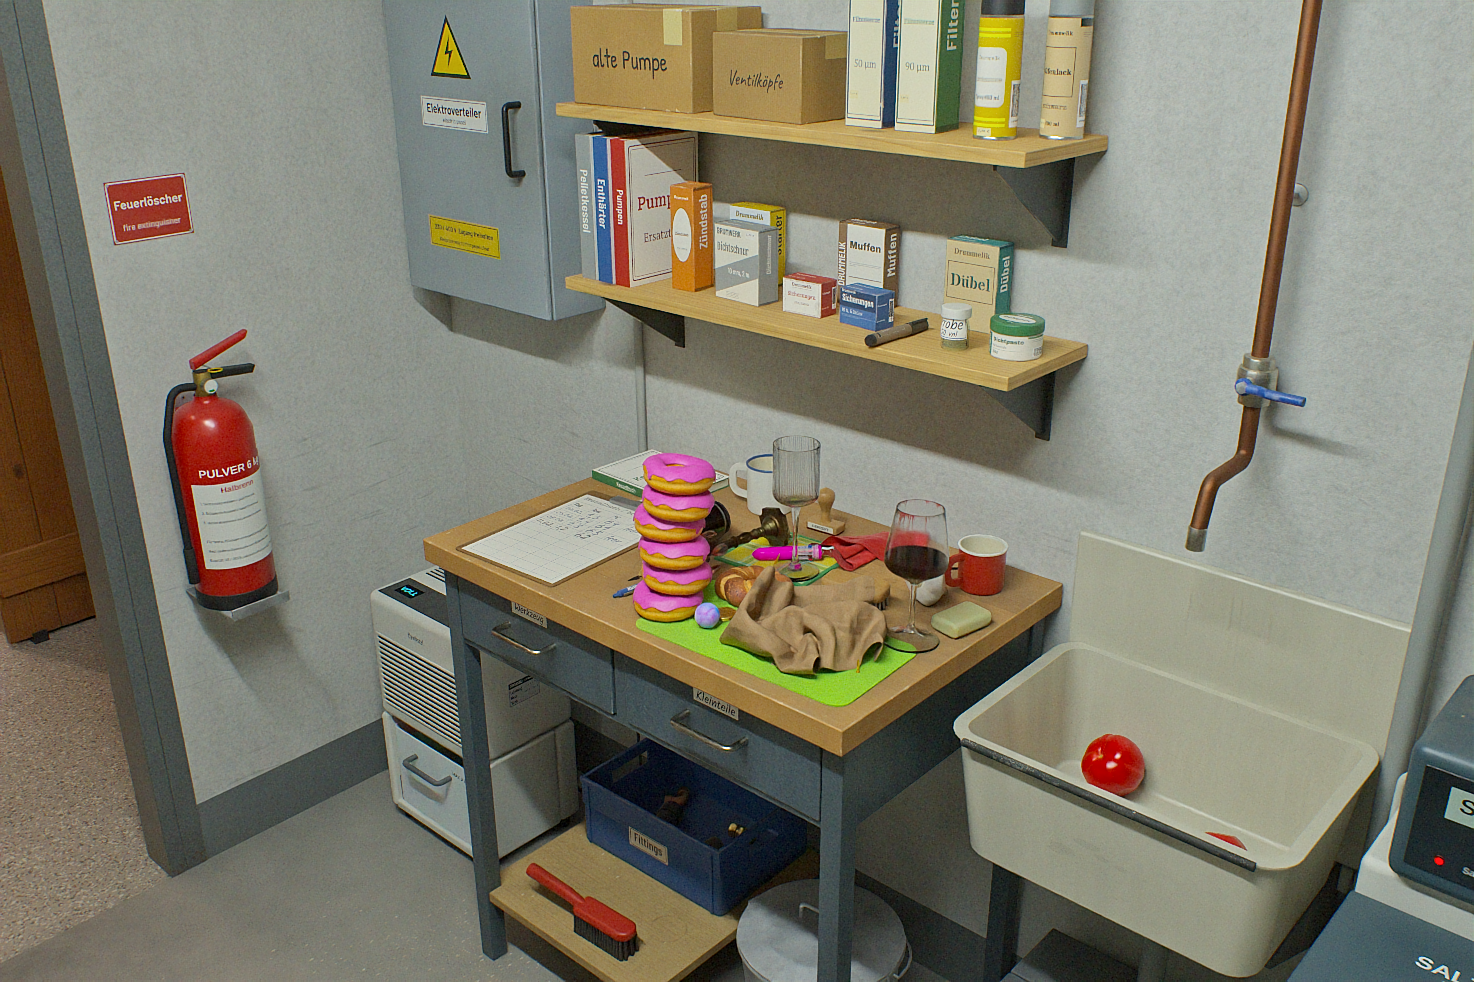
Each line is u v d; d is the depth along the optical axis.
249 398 2.599
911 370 2.109
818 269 2.177
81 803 2.982
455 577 2.200
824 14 2.023
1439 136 1.505
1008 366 1.779
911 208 2.020
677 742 1.921
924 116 1.782
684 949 2.313
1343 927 1.488
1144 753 1.969
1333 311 1.642
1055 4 1.669
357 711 2.998
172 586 2.578
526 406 2.824
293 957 2.523
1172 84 1.695
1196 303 1.759
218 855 2.810
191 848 2.758
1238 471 1.693
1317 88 1.579
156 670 2.594
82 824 2.910
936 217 1.994
